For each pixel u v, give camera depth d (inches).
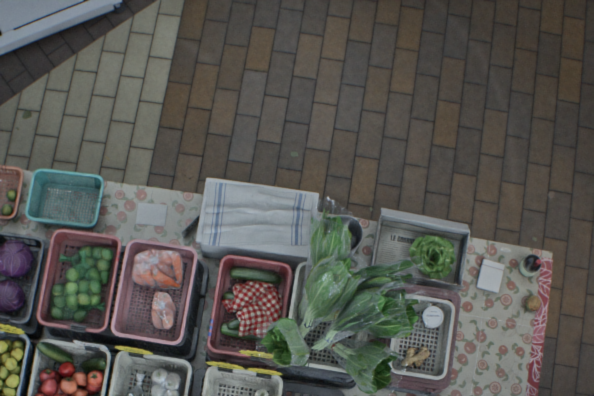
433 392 162.94
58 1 201.84
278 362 142.85
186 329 158.70
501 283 170.03
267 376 158.04
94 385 158.11
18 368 158.46
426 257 165.33
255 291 158.45
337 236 146.32
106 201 170.99
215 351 155.97
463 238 169.46
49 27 205.08
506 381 168.20
